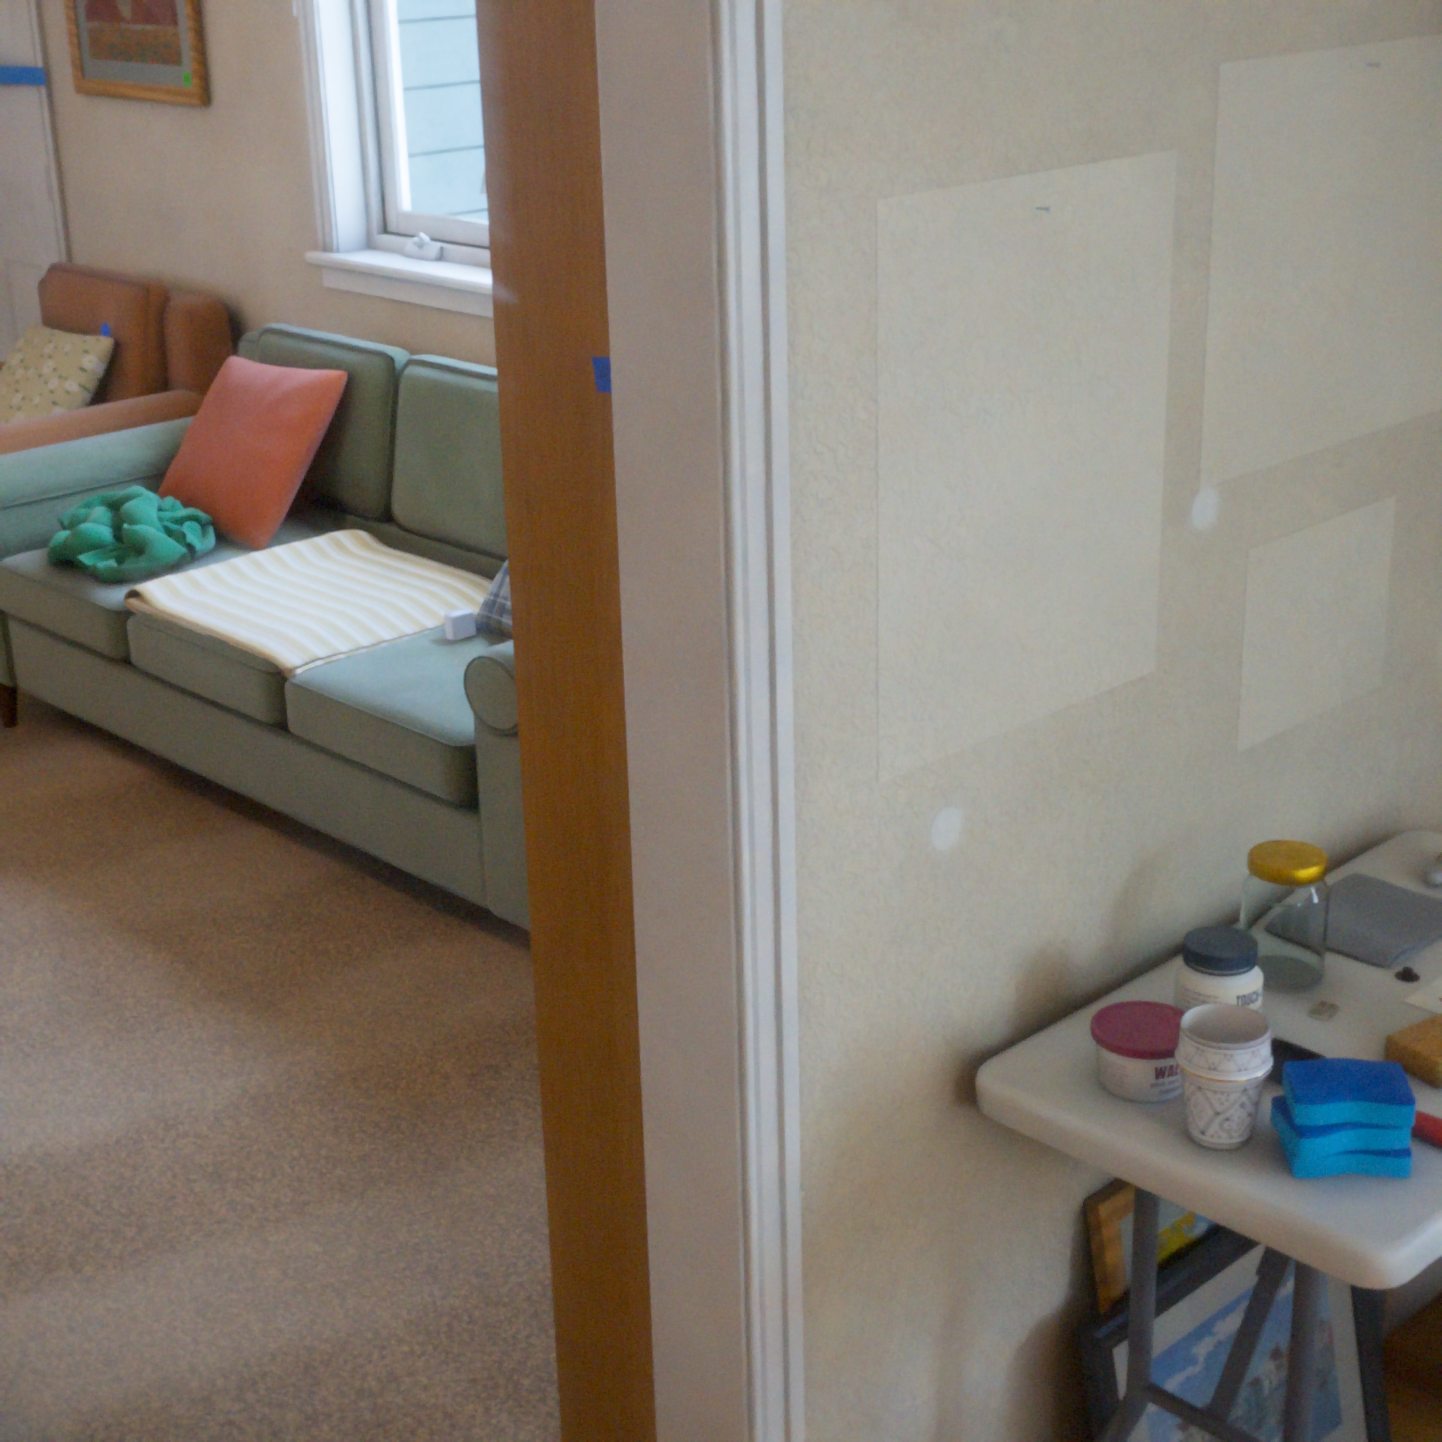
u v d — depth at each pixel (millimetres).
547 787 2294
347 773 4163
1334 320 2332
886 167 1823
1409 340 2444
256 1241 3236
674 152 1716
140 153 5837
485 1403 2883
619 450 1851
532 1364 2955
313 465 5117
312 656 4253
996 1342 2341
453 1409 2873
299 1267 3173
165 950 4118
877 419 1885
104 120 5922
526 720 2290
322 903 4288
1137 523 2175
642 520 1853
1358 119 2277
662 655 1879
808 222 1777
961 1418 2328
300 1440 2824
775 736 1868
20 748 5091
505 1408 2872
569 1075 2398
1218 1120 1990
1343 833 2597
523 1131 3499
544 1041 2416
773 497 1799
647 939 1994
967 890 2125
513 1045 3754
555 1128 2444
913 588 1968
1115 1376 2366
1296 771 2492
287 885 4368
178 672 4456
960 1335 2291
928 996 2121
